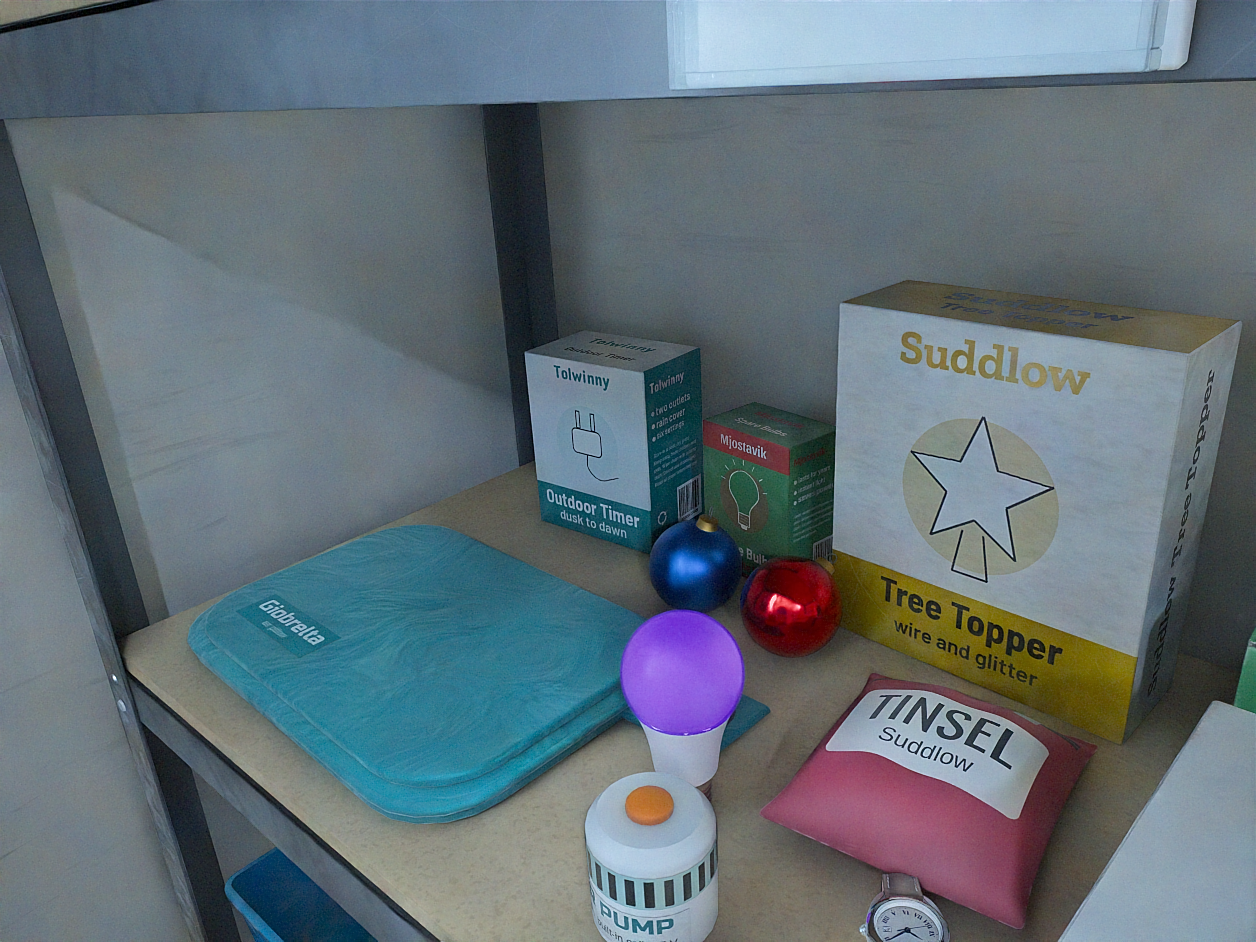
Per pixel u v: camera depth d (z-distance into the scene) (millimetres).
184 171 690
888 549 594
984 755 454
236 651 620
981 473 531
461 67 242
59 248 642
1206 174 545
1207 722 404
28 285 595
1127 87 557
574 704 548
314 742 543
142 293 687
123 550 675
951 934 417
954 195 645
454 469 939
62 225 640
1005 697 566
